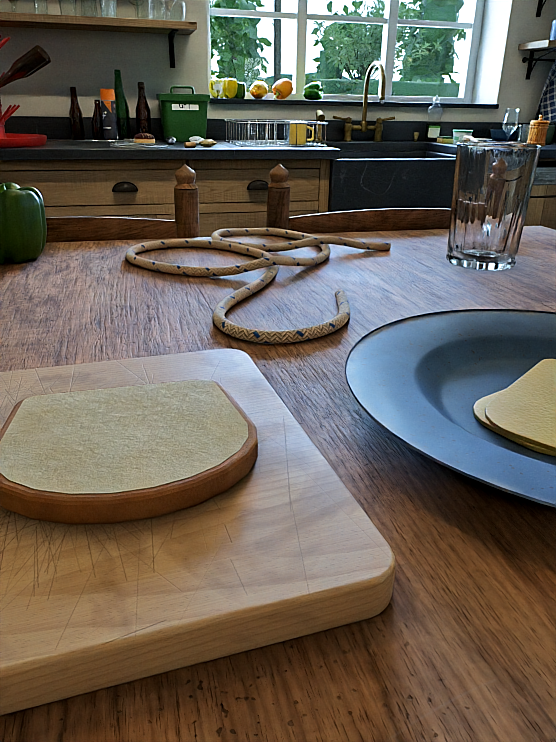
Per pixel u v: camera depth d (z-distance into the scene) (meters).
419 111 3.220
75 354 0.424
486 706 0.180
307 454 0.275
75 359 0.416
